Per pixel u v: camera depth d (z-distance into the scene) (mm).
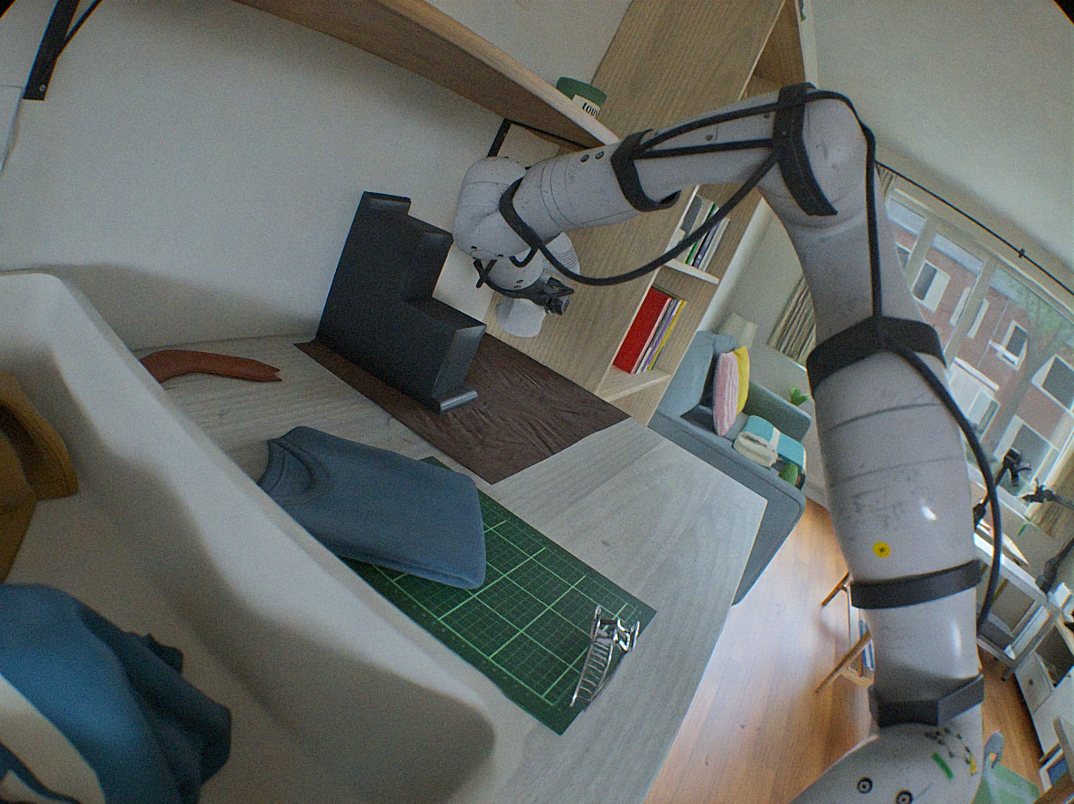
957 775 209
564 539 640
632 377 1600
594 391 1210
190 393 570
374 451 594
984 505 2730
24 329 381
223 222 615
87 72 352
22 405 319
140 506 335
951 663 265
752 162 340
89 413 362
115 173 451
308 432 575
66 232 436
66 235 437
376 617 253
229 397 600
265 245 694
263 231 678
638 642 526
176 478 310
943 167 2979
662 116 1038
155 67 414
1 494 280
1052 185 2042
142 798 155
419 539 498
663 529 759
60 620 170
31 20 262
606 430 1007
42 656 152
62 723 151
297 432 570
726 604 649
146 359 573
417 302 785
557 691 426
